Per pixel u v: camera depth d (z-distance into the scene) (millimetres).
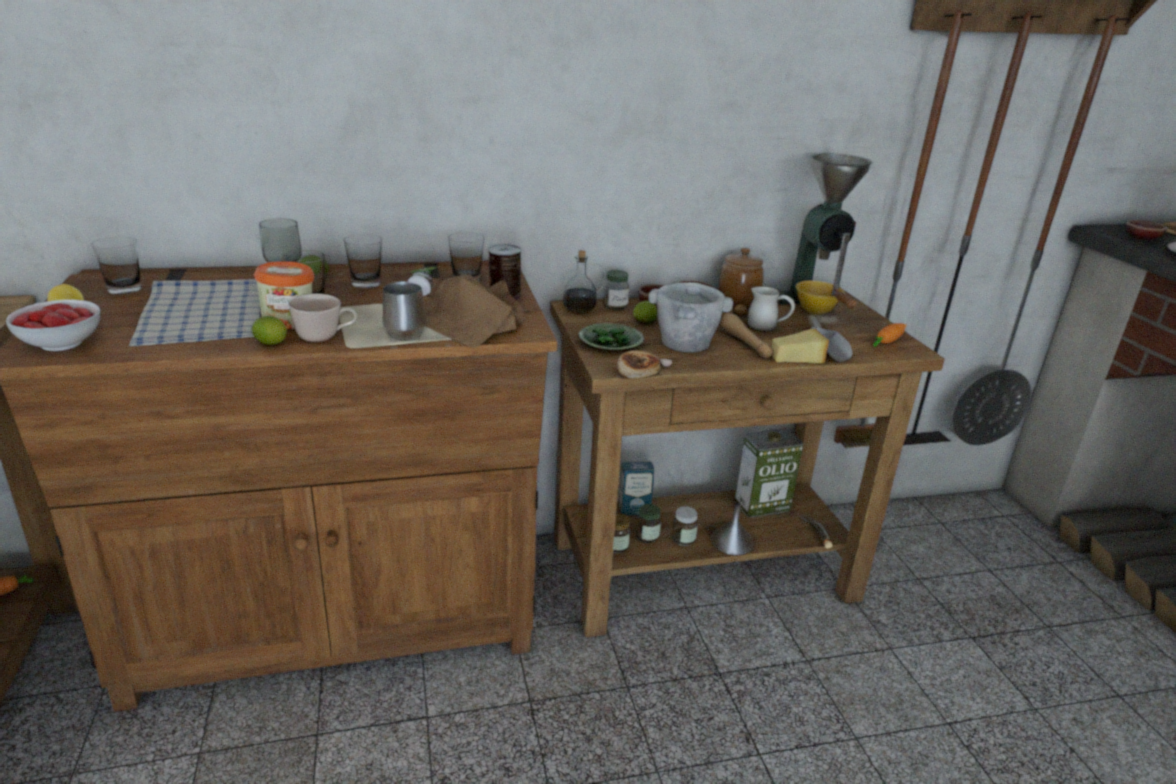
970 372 2732
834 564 2568
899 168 2331
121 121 1839
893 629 2322
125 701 1944
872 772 1900
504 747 1908
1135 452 2728
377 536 1868
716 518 2463
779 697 2081
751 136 2187
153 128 1860
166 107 1847
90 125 1830
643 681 2105
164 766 1828
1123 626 2387
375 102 1940
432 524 1888
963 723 2040
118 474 1659
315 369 1643
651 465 2411
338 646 1984
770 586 2458
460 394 1746
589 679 2101
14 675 1905
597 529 2069
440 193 2068
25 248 1914
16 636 1924
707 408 1985
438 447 1798
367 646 2005
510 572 2004
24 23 1722
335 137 1954
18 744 1866
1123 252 2380
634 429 1964
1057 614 2416
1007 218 2491
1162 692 2171
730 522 2336
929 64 2211
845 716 2039
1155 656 2287
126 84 1810
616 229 2217
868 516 2265
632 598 2381
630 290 2309
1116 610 2447
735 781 1859
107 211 1917
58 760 1833
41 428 1577
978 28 2168
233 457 1698
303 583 1879
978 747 1979
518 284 1913
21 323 1534
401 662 2123
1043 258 2588
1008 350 2602
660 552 2304
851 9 2095
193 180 1927
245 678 2055
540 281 2236
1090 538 2683
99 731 1903
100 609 1789
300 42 1850
